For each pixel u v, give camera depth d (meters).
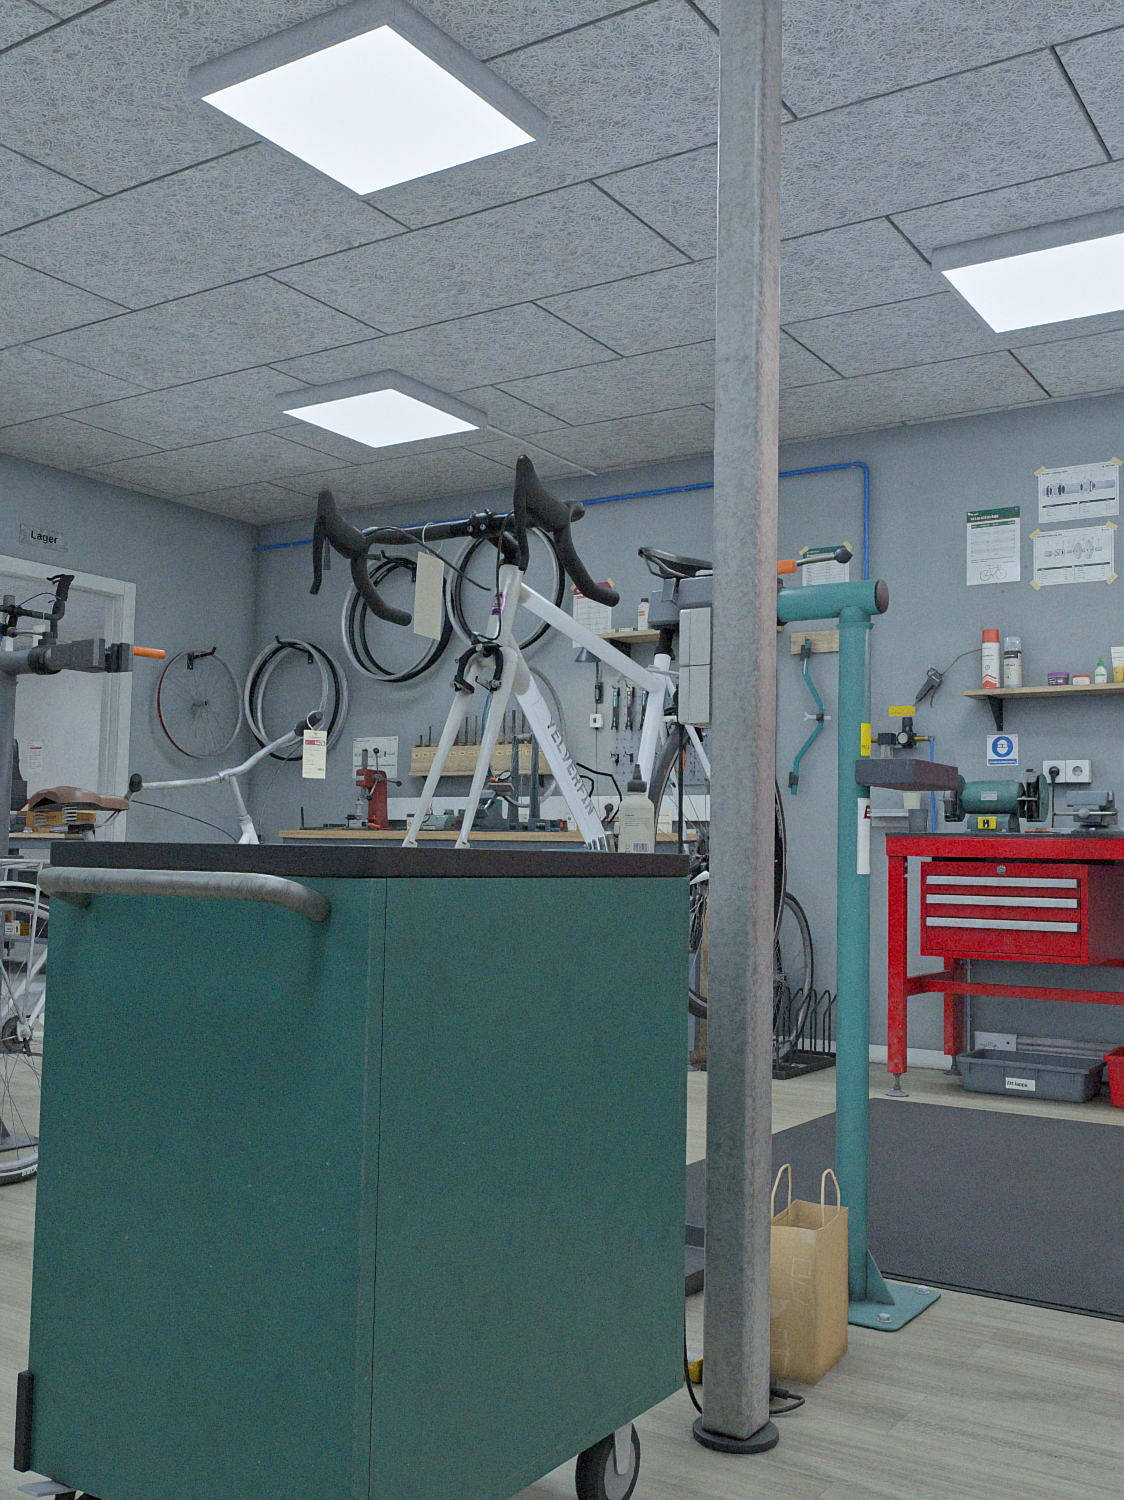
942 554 5.698
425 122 3.359
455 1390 1.380
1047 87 3.275
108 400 5.704
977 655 5.591
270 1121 1.340
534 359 5.135
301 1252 1.307
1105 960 4.800
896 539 5.809
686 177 3.742
